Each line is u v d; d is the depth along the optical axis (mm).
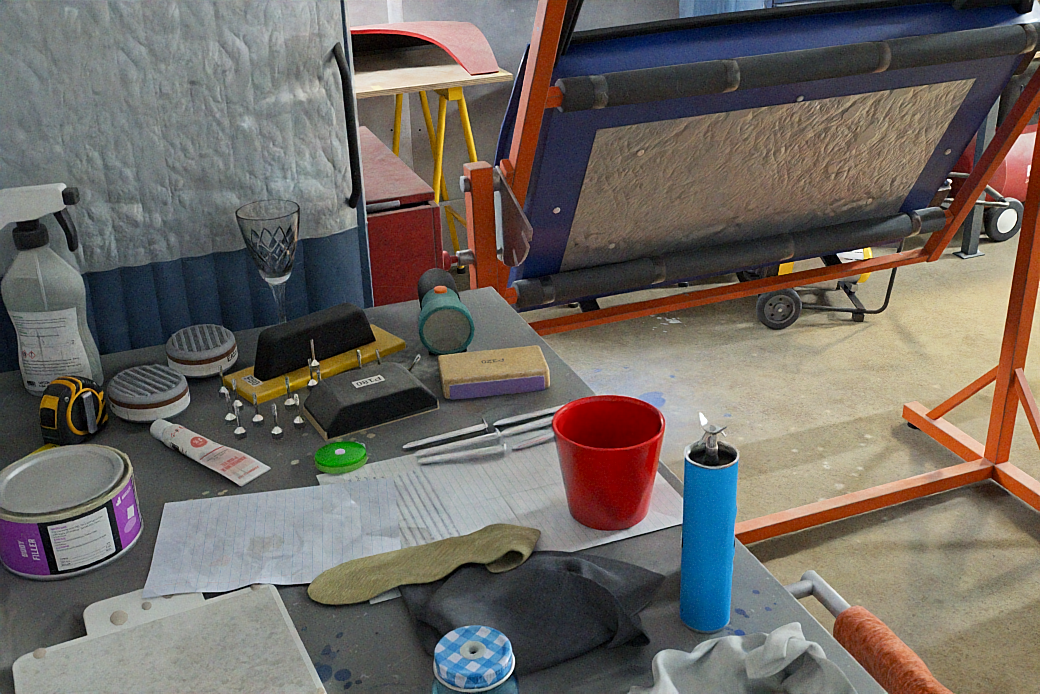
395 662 844
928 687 835
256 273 1413
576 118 1909
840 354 3300
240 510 1032
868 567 2391
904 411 2914
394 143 3698
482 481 1063
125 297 1368
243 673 831
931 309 3563
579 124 1923
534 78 1742
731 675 784
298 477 1083
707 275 2437
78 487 965
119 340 1383
